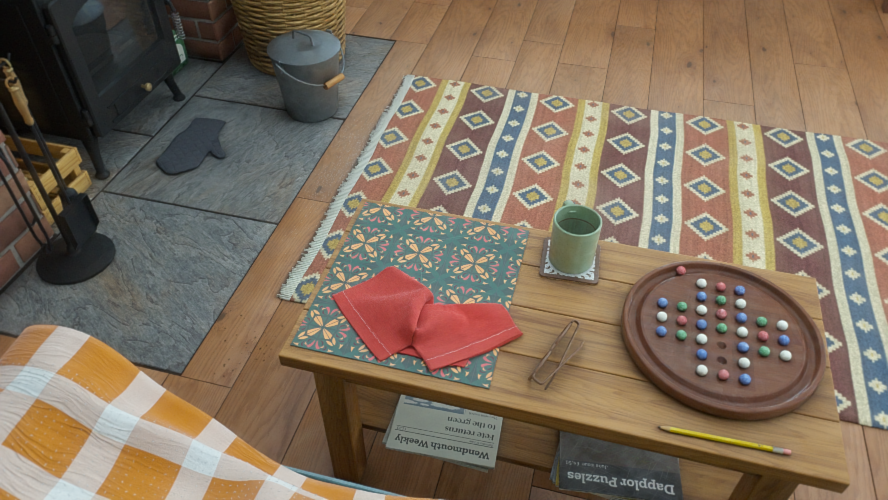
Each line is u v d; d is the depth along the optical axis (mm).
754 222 1943
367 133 2250
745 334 1078
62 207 1776
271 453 1437
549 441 1302
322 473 1406
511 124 2280
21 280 1782
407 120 2294
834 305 1726
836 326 1678
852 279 1789
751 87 2456
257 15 2320
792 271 1808
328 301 1159
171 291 1757
